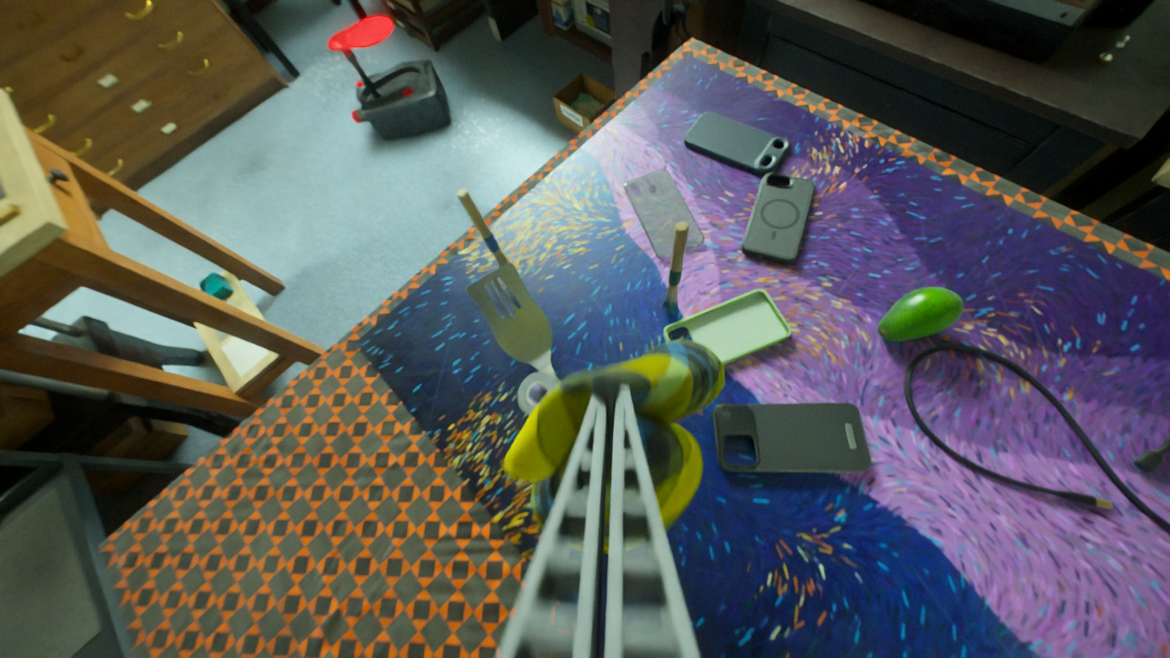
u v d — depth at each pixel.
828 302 0.539
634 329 0.565
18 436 1.155
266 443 0.584
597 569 0.073
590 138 0.711
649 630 0.062
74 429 1.170
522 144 1.887
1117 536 0.409
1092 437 0.442
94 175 1.157
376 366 0.602
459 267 0.646
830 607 0.420
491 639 0.455
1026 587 0.404
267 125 2.212
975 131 0.796
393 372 0.594
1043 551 0.413
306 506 0.541
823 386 0.501
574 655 0.060
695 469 0.232
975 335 0.498
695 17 1.043
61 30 1.674
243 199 2.021
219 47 2.018
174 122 2.077
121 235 2.052
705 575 0.446
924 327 0.469
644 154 0.677
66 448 1.163
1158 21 0.697
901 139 0.619
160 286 1.001
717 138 0.656
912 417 0.475
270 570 0.517
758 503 0.465
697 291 0.572
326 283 1.750
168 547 0.548
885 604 0.415
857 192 0.594
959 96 0.766
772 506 0.461
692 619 0.433
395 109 1.863
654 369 0.159
